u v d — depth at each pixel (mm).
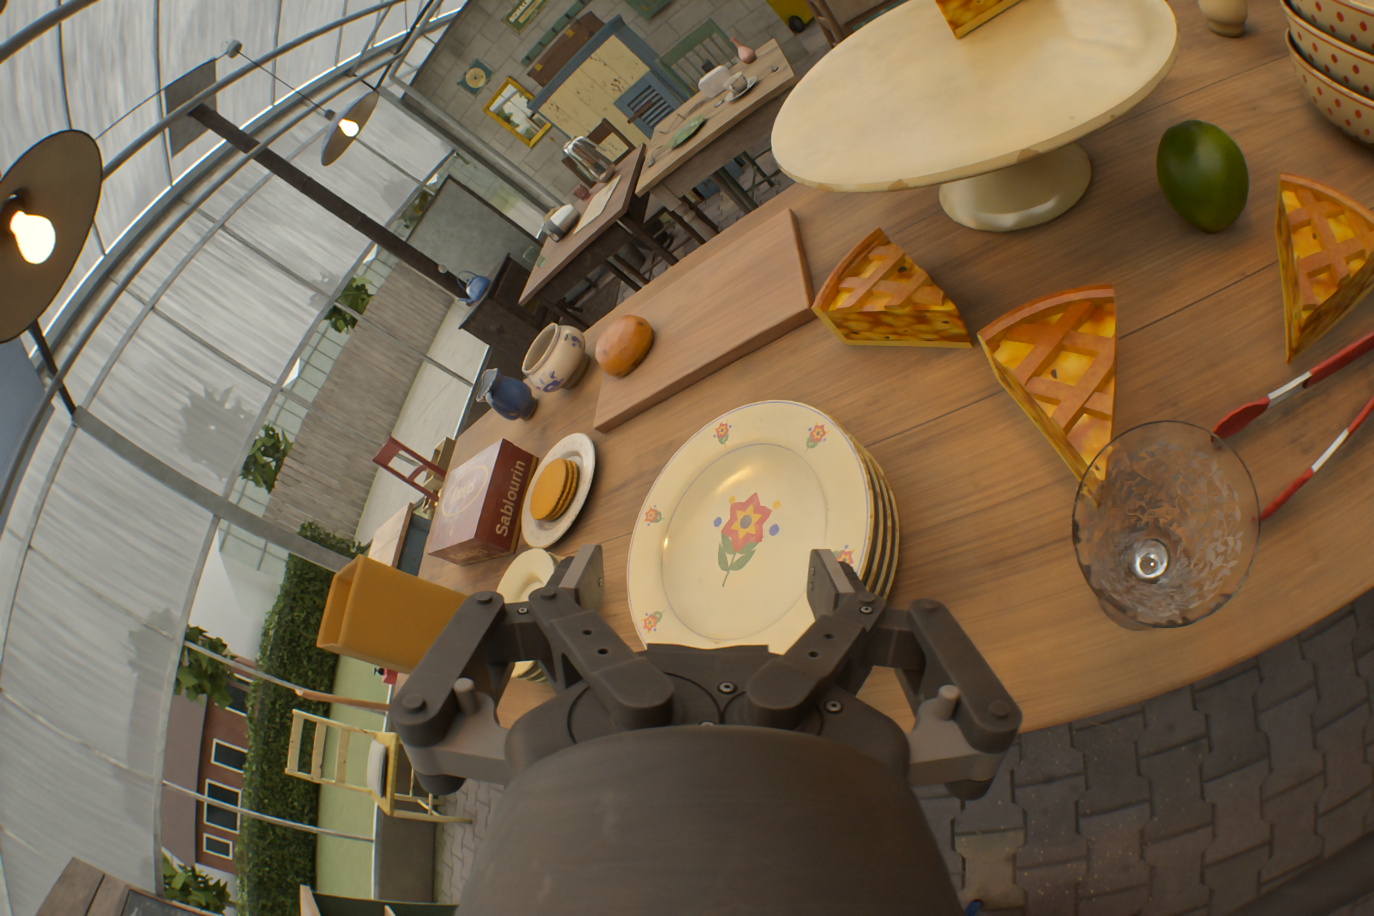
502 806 53
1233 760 420
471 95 3631
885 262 336
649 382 542
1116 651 173
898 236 410
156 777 867
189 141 1642
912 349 348
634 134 2787
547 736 82
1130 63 147
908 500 298
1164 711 591
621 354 560
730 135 1481
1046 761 716
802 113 351
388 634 434
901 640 129
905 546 285
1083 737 688
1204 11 190
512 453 661
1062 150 288
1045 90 184
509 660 128
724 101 1551
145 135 763
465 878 1611
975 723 83
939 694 94
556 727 84
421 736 77
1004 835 681
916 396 328
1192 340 197
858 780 51
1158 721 590
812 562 176
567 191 4625
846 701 95
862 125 282
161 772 907
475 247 3292
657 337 579
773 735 56
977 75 226
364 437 2662
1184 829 420
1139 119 263
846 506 264
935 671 107
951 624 120
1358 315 103
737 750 53
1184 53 232
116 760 717
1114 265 252
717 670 107
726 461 357
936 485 289
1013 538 240
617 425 578
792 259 471
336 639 522
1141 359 220
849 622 117
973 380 301
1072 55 178
